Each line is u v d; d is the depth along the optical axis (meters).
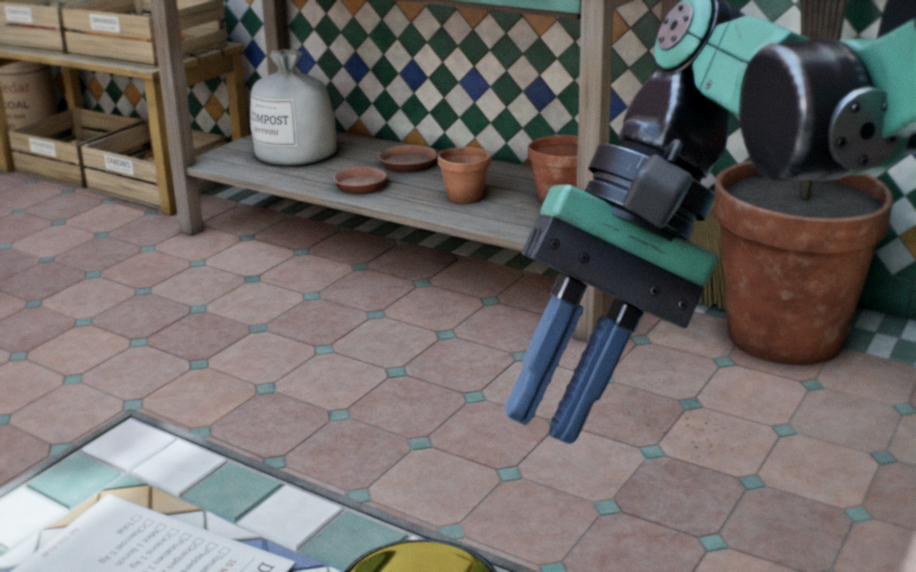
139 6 3.383
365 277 2.754
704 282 0.473
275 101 2.862
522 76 2.804
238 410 2.191
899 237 2.408
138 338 2.486
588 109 2.188
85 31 3.193
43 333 2.517
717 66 0.442
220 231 3.060
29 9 3.243
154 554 0.630
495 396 2.217
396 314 2.563
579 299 0.476
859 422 2.082
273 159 2.931
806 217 2.090
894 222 2.399
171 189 3.157
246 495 0.686
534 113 2.826
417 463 2.009
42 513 0.670
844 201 2.263
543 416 2.143
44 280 2.790
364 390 2.252
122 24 3.026
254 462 0.719
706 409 2.146
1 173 3.597
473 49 2.855
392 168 2.869
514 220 2.544
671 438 2.057
